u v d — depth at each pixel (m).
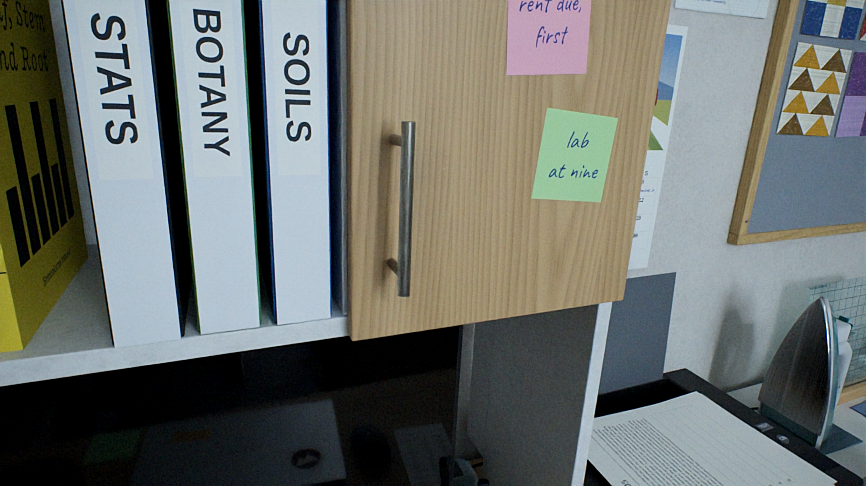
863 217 1.160
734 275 1.063
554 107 0.417
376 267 0.394
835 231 1.124
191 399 0.476
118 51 0.302
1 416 0.417
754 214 1.002
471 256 0.426
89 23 0.293
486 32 0.375
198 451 0.493
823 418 0.907
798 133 0.981
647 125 0.461
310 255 0.387
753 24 0.887
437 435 0.608
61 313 0.394
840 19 0.938
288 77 0.345
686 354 1.074
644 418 0.761
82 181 0.534
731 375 1.162
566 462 0.596
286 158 0.360
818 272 1.186
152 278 0.345
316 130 0.362
